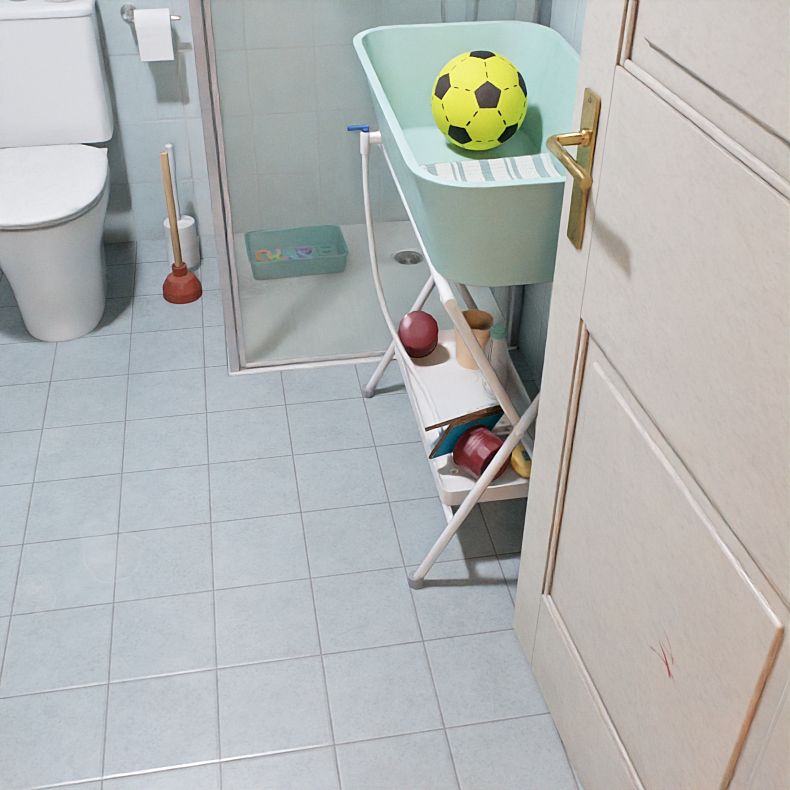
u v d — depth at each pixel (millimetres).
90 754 1755
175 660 1918
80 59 2708
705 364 1099
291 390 2612
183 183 3164
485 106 1985
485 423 2111
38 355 2727
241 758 1752
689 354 1131
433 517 2239
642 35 1159
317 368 2692
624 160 1222
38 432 2463
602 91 1254
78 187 2550
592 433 1453
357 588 2069
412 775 1729
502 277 1665
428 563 2037
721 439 1088
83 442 2435
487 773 1733
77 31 2664
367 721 1814
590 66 1277
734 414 1054
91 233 2596
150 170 3119
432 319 2390
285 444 2436
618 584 1436
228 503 2268
